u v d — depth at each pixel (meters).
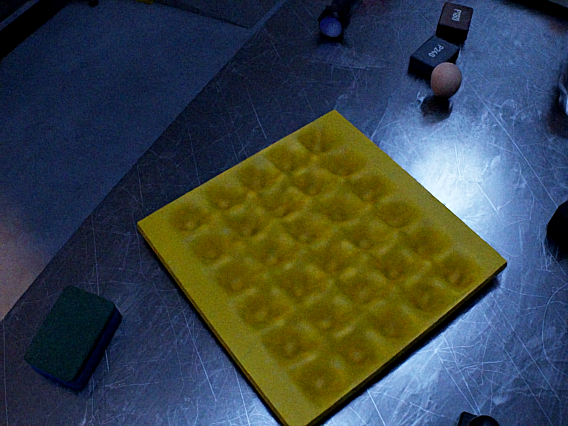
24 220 1.714
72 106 2.016
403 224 0.645
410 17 0.900
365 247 0.634
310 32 0.876
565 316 0.583
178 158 0.723
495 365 0.554
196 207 0.651
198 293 0.578
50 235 1.679
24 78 2.123
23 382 0.547
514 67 0.826
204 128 0.754
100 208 0.678
